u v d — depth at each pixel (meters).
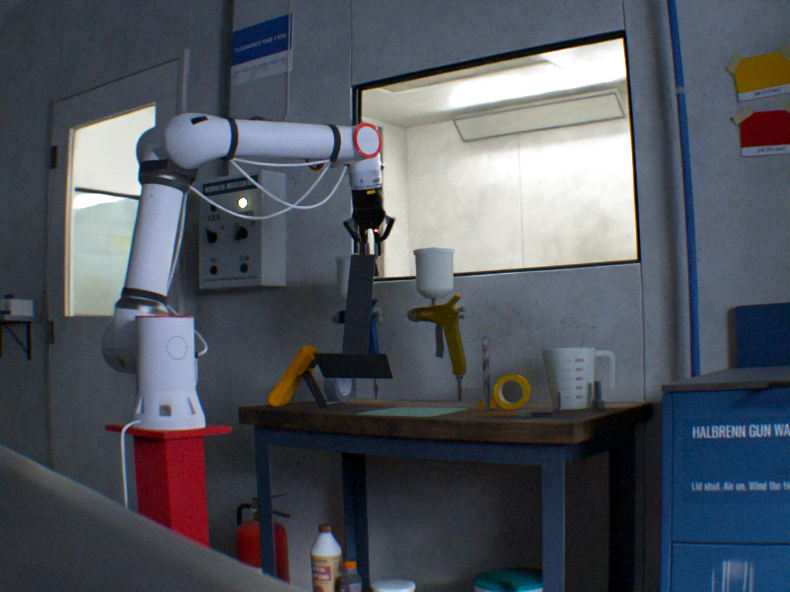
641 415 2.061
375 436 2.054
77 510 0.765
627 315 2.197
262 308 2.891
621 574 2.079
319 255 2.774
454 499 2.419
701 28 2.152
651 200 2.192
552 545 1.773
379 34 2.727
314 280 2.776
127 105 3.397
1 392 3.864
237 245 2.826
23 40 4.031
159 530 0.781
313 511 2.698
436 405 2.310
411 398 2.533
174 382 1.607
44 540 0.674
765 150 2.031
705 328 2.079
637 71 2.243
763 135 2.037
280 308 2.846
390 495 2.541
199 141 1.748
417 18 2.652
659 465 2.103
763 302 2.004
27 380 3.720
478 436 1.873
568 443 1.758
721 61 2.116
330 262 2.746
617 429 1.938
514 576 2.021
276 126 1.863
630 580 2.063
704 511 1.537
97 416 3.346
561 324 2.297
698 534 1.537
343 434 2.107
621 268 2.219
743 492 1.500
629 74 2.263
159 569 0.677
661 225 2.170
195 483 1.620
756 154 2.043
